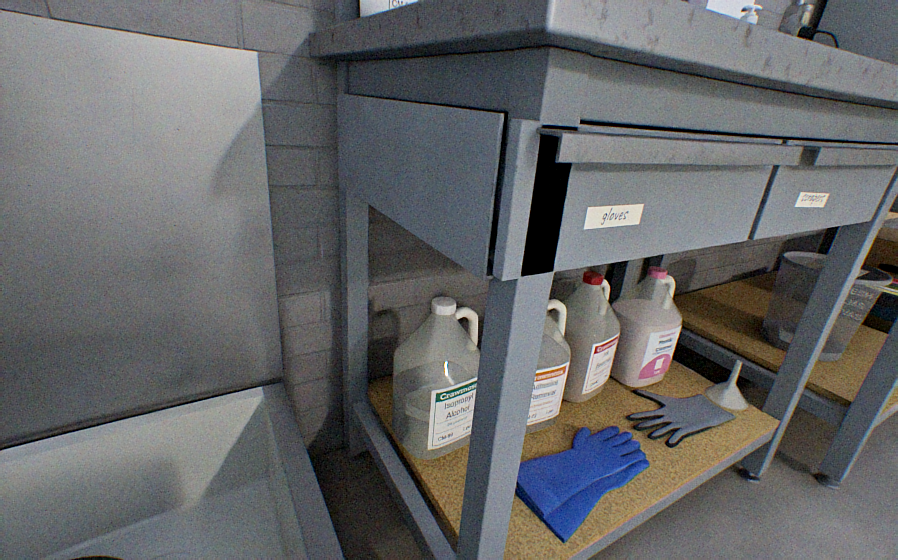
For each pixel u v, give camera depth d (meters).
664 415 0.974
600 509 0.734
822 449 1.232
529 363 0.437
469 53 0.416
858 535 0.986
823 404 1.088
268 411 0.812
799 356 0.958
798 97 0.535
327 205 0.833
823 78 0.458
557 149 0.320
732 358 1.258
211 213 0.729
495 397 0.441
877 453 1.244
